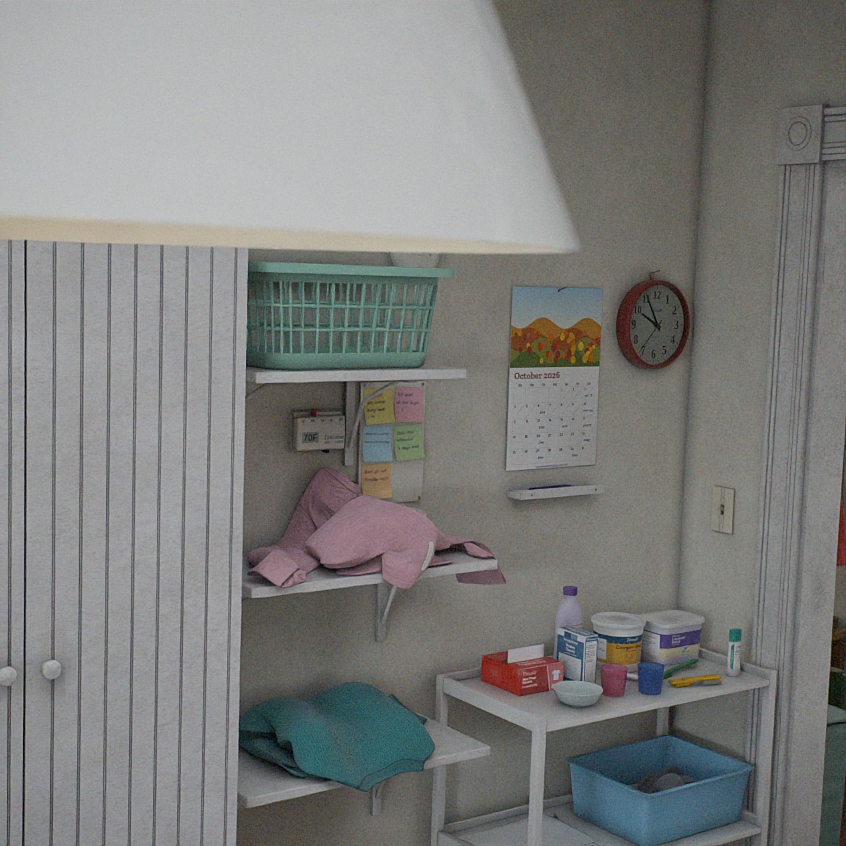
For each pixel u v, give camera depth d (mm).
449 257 3184
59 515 2357
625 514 3590
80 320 2347
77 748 2427
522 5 3226
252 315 2910
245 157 218
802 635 3420
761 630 3486
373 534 2806
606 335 3486
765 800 3412
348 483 2978
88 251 2337
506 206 268
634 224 3499
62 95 203
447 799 3351
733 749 3599
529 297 3325
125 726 2469
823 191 3307
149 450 2439
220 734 2581
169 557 2483
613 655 3379
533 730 2973
